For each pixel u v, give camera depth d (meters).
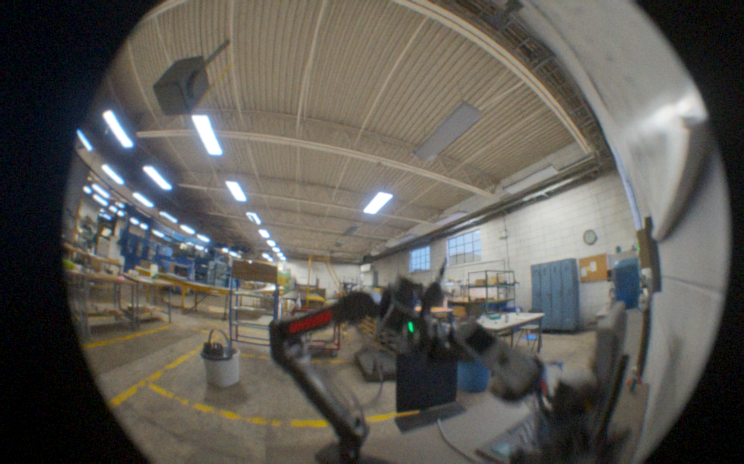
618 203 2.806
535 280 4.477
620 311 0.284
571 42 0.274
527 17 0.613
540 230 4.951
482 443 0.383
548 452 0.097
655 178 0.210
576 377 0.172
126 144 1.452
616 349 0.196
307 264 19.243
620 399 0.255
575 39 0.217
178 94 1.111
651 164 0.207
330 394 0.386
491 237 6.689
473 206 7.694
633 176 0.697
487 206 6.576
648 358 0.380
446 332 0.358
